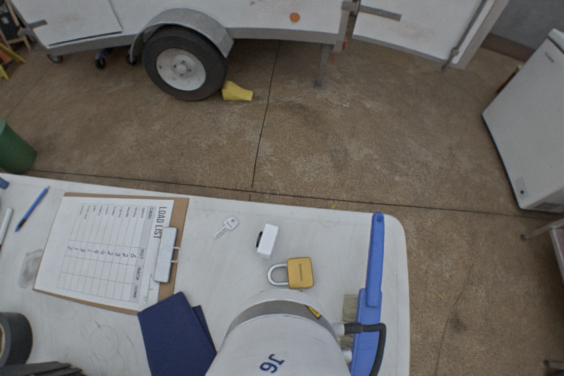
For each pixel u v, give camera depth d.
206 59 1.256
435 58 1.146
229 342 0.109
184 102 1.600
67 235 0.394
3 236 0.382
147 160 1.368
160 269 0.367
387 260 0.391
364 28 1.143
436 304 0.999
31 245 0.383
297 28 1.214
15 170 1.256
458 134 1.517
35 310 0.325
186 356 0.309
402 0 0.942
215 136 1.450
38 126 1.547
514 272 1.048
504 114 1.343
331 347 0.104
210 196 1.261
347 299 0.352
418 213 1.226
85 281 0.356
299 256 0.395
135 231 0.405
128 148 1.413
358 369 0.264
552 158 0.968
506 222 1.195
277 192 1.276
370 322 0.291
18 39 2.133
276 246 0.403
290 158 1.377
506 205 1.250
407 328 0.337
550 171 0.981
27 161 1.309
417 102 1.652
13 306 0.322
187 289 0.366
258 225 0.420
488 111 1.508
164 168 1.341
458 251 1.120
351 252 0.398
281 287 0.371
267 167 1.347
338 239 0.409
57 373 0.241
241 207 0.435
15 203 0.427
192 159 1.370
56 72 1.926
